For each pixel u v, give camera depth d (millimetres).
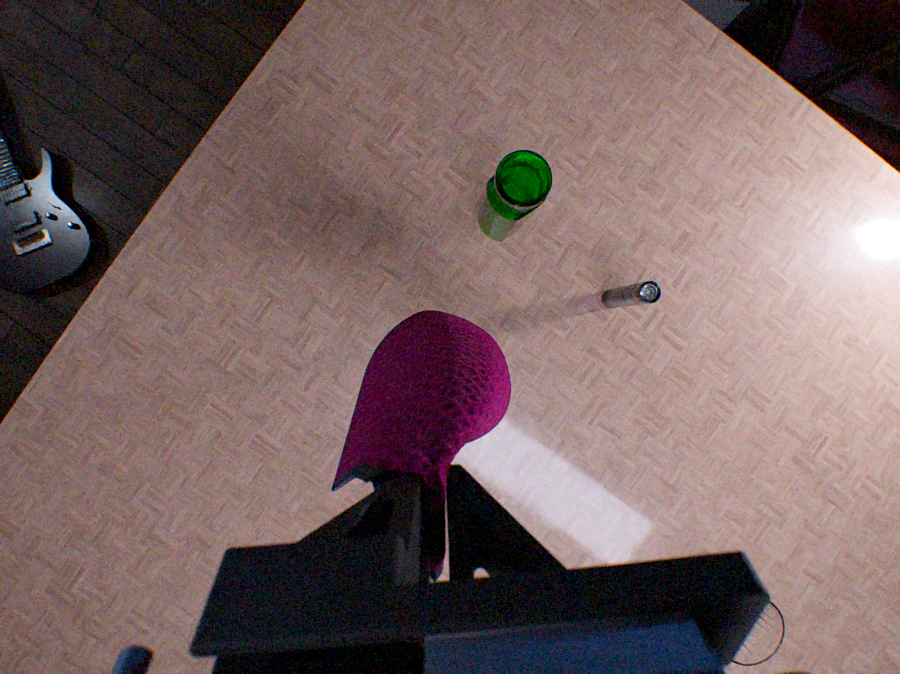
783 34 1021
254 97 599
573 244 616
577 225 616
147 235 595
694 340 623
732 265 625
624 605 68
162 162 1380
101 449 595
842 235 630
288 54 600
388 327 608
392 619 69
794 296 628
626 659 64
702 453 625
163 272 596
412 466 122
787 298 628
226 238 599
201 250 598
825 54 997
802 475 631
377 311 607
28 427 591
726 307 625
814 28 996
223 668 74
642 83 618
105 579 596
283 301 602
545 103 613
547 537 618
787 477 630
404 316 608
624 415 621
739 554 72
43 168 1326
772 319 627
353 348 606
